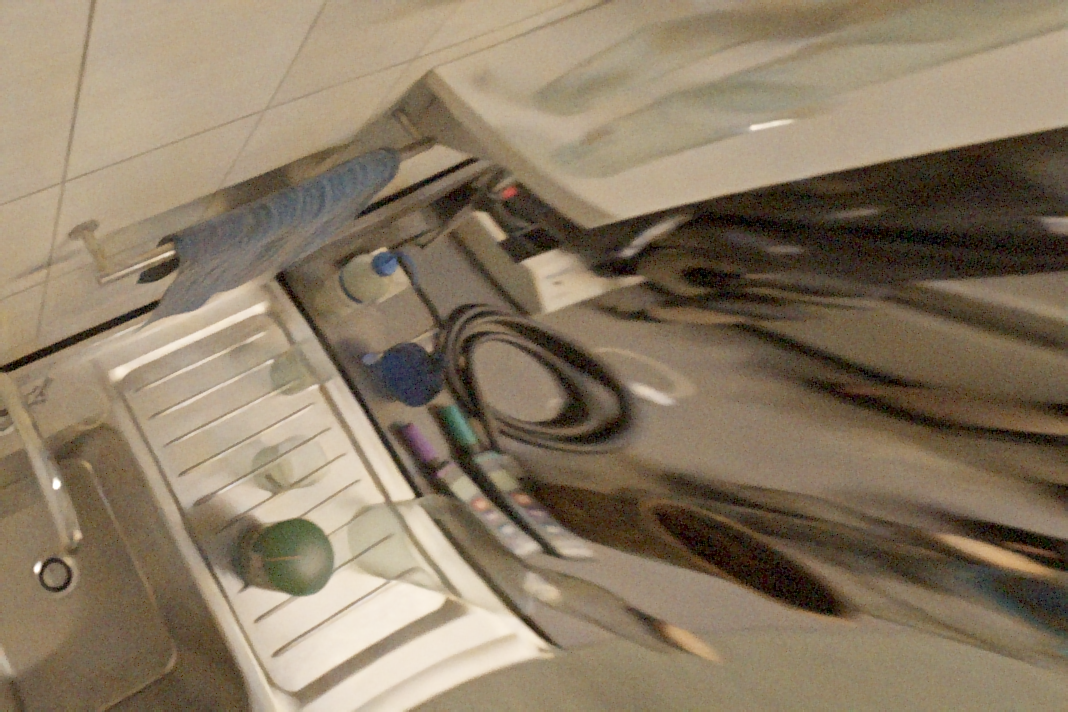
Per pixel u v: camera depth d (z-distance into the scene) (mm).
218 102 464
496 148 559
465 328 935
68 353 851
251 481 838
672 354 952
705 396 925
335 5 412
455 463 849
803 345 971
